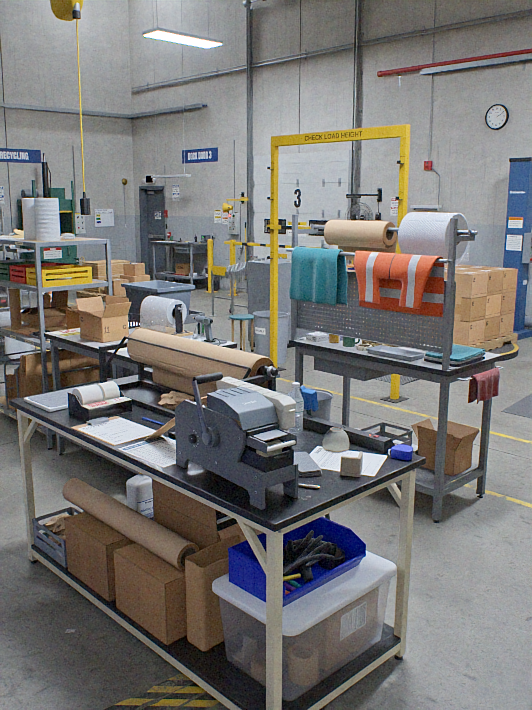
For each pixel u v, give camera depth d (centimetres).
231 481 225.8
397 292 387.6
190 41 1046.0
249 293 872.2
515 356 826.5
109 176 1585.3
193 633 267.5
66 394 337.0
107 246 520.5
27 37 1403.3
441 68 1004.6
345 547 270.4
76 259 1476.0
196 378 229.4
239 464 220.9
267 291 848.3
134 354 346.5
